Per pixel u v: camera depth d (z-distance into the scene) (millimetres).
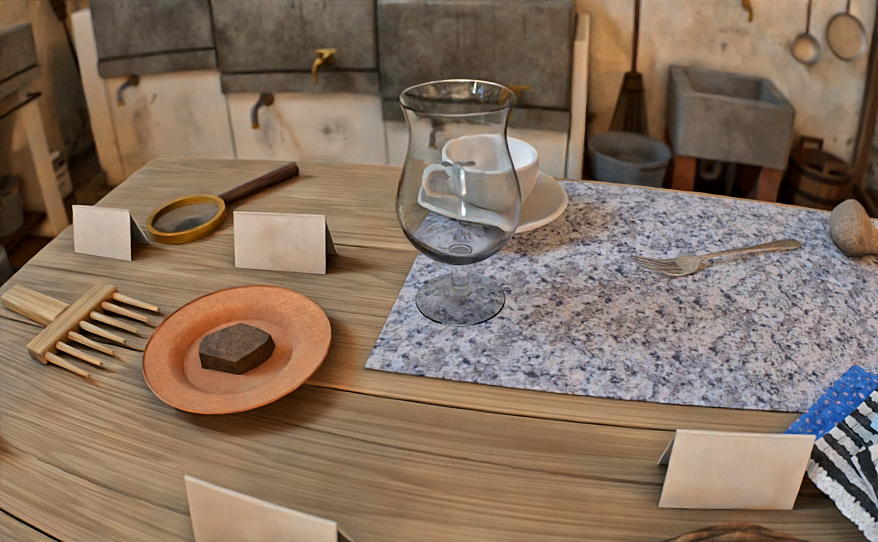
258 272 533
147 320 468
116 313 488
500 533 315
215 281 524
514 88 1812
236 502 284
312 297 500
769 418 367
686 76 2204
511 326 459
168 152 2336
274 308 467
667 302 475
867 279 488
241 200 652
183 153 2323
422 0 1793
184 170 732
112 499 328
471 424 383
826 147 2231
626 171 1945
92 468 347
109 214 553
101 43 2088
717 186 2373
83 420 382
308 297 471
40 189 2077
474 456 361
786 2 1970
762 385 390
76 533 303
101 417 386
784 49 2075
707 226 573
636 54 2067
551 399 398
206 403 380
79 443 364
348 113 2084
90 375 422
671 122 2132
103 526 310
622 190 639
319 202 638
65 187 2517
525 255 539
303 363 412
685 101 1919
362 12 1847
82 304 475
